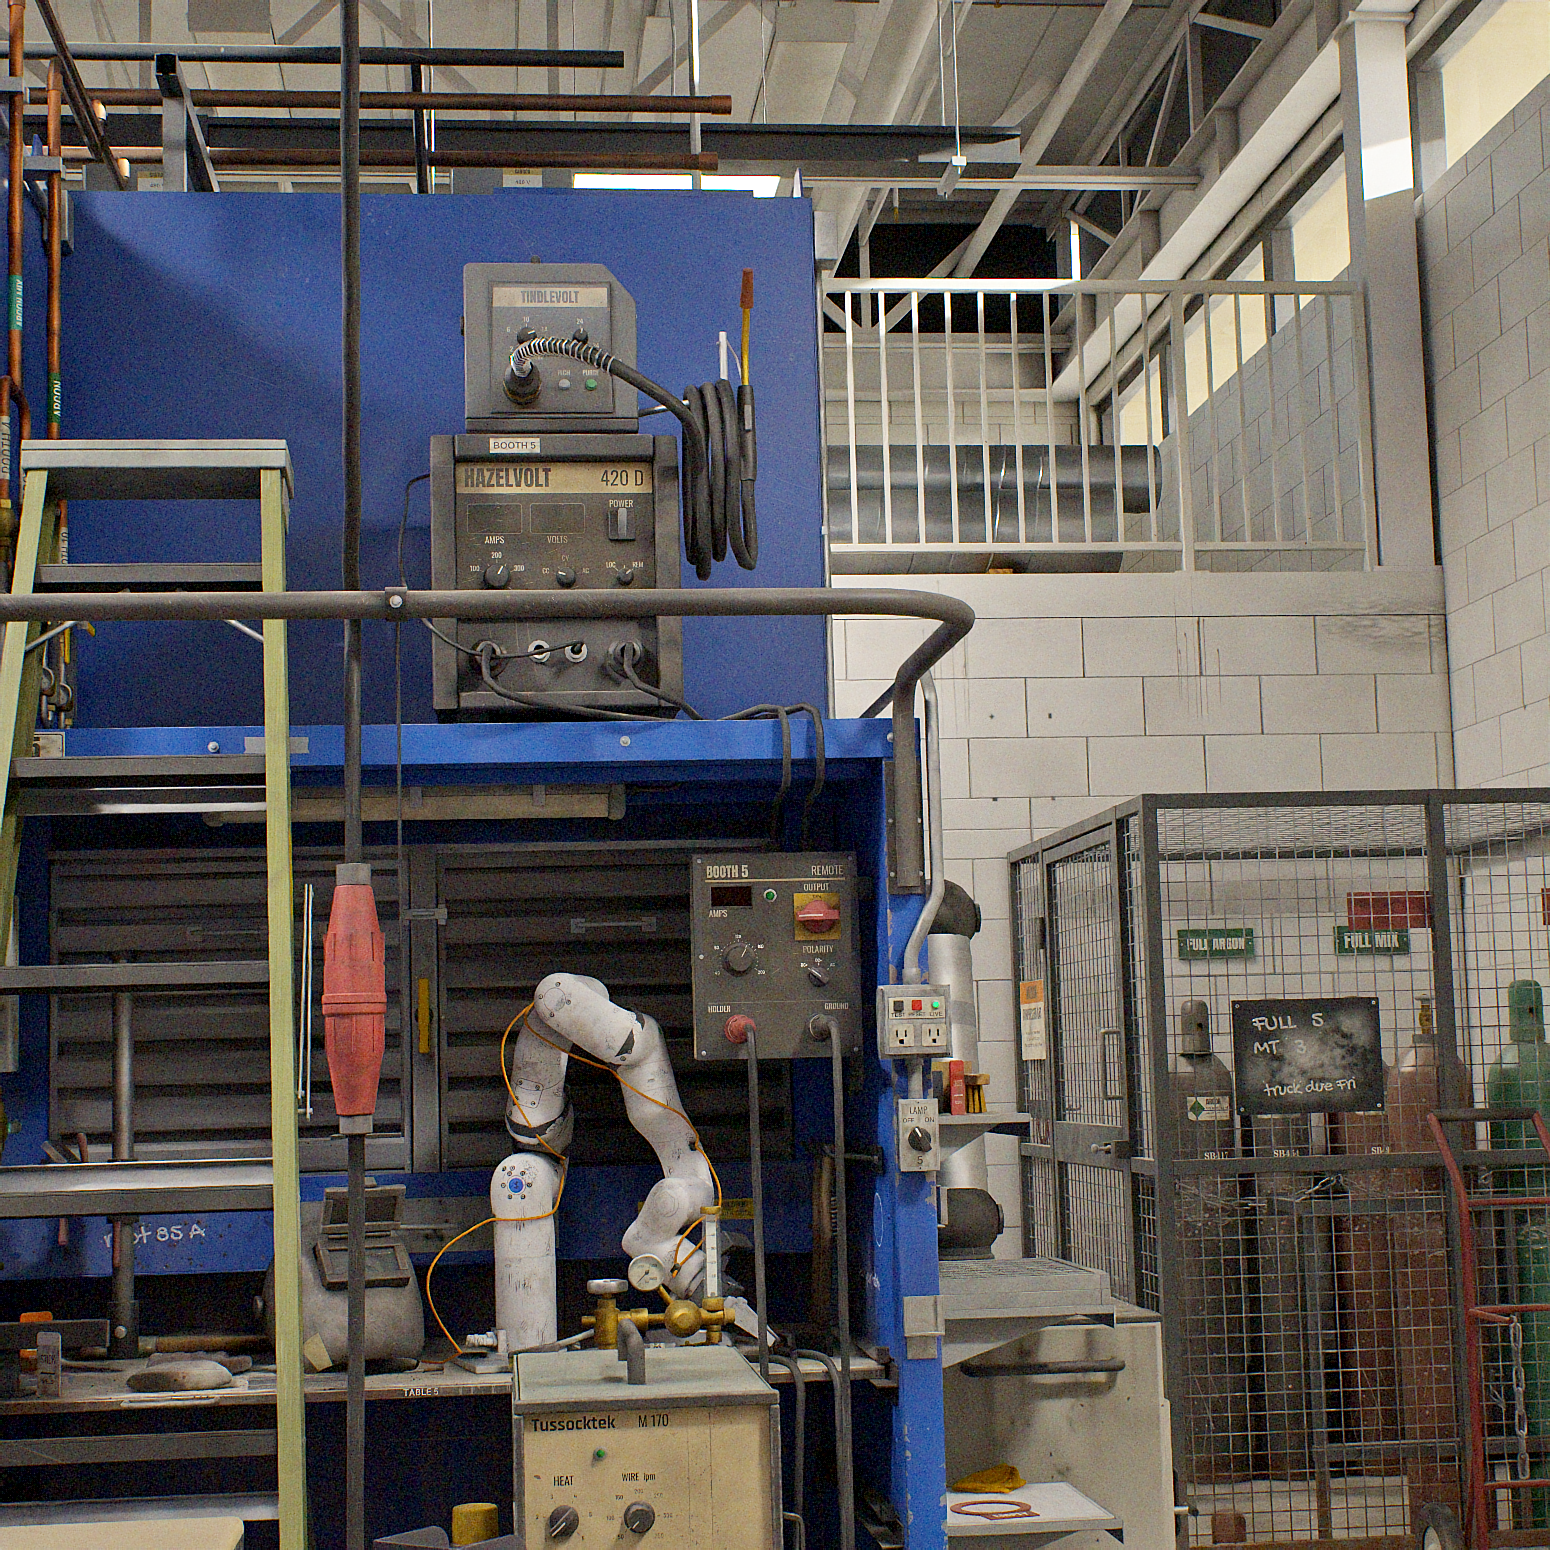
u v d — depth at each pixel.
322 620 4.849
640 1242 3.956
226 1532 1.527
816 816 4.398
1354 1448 6.679
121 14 11.480
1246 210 11.153
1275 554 10.816
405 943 4.316
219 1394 3.762
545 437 3.918
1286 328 10.622
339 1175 4.246
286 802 3.569
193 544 4.839
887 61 10.067
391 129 7.434
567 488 3.939
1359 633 8.855
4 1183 3.408
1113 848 7.114
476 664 3.885
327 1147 4.265
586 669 3.923
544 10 11.564
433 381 4.923
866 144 7.582
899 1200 3.790
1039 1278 4.300
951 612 3.242
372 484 4.888
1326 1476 6.660
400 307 4.932
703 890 3.951
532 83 12.413
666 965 4.359
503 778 3.898
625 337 4.047
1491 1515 6.797
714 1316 3.702
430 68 6.026
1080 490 9.190
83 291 4.871
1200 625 8.798
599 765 3.900
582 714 3.822
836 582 8.677
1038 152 12.056
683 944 4.407
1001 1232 5.049
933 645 3.493
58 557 4.560
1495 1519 6.813
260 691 4.821
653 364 4.973
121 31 11.666
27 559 3.711
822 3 9.178
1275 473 8.931
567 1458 2.952
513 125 7.449
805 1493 4.729
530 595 3.131
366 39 11.832
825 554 5.036
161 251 4.895
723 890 3.954
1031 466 9.296
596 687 3.921
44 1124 4.205
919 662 3.622
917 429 8.811
